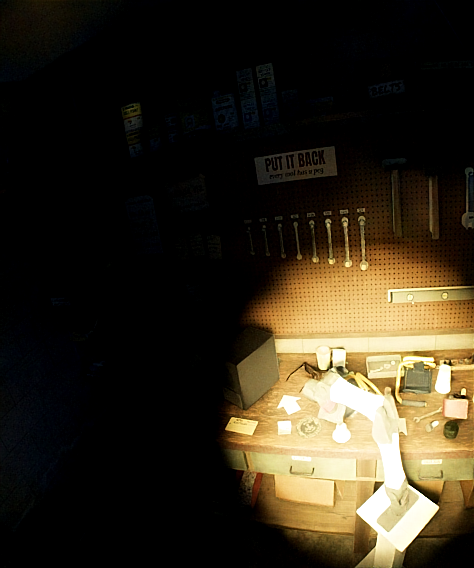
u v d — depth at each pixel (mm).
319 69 1476
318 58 1456
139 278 2265
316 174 1664
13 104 1890
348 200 1666
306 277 1894
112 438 2787
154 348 2471
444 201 1514
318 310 1949
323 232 1769
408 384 1548
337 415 1275
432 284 1687
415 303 1755
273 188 1758
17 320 1976
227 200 1858
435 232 1539
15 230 1972
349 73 1443
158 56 1659
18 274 1995
